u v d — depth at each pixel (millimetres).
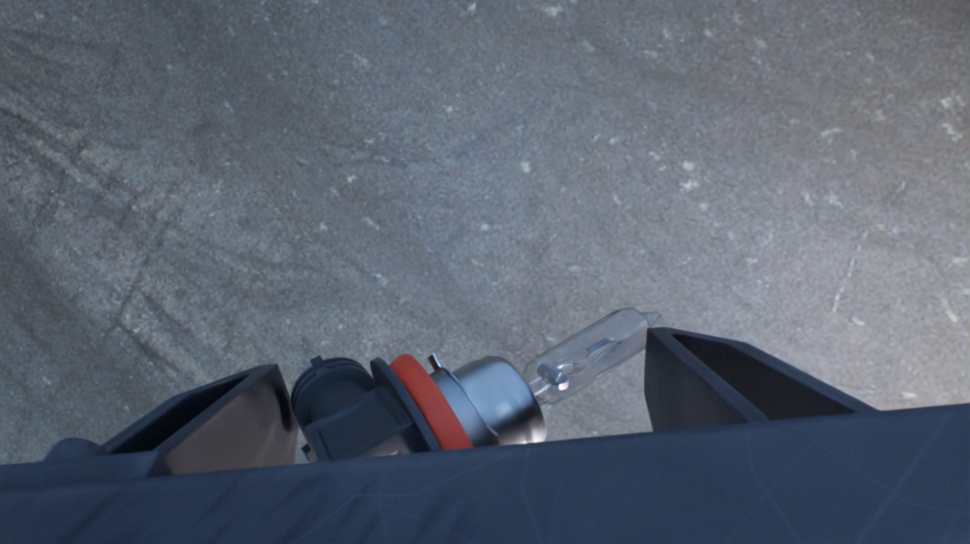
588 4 375
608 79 375
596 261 379
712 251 369
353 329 403
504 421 85
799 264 362
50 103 430
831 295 360
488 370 89
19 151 435
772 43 360
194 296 419
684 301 372
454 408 83
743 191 365
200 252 417
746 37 362
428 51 390
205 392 90
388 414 83
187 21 413
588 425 383
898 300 355
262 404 92
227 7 409
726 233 367
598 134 376
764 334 366
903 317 355
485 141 387
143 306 425
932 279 352
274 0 404
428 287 395
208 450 75
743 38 363
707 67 366
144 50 419
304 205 405
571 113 378
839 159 357
